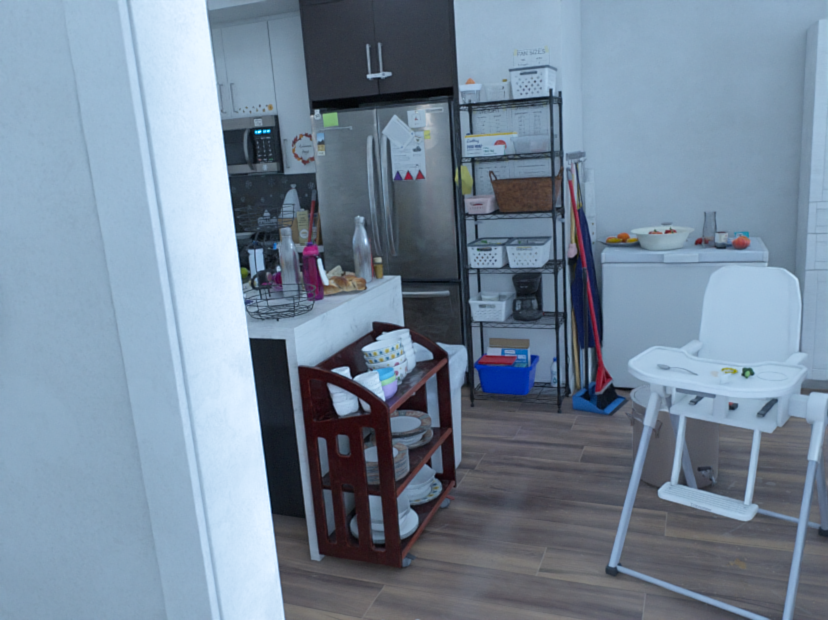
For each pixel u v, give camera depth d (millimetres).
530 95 3644
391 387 2542
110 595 966
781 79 4088
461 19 3955
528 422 3883
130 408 870
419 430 2836
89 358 875
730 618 2226
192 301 830
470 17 3935
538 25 3816
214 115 862
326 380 2448
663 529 2748
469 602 2394
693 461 2996
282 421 2947
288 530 2939
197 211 836
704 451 2999
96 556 957
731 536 2669
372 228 4418
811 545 2577
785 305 2413
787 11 4000
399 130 4195
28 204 851
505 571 2552
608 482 3150
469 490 3168
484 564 2604
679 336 4059
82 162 806
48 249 857
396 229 4361
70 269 852
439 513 2988
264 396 2951
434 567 2608
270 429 2980
